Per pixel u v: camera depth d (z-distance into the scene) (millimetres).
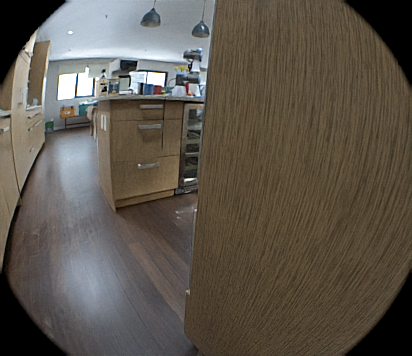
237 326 347
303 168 212
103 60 5652
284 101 215
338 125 169
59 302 660
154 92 1560
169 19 2829
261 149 255
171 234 1405
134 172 1573
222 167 318
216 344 434
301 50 178
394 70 99
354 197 165
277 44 200
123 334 627
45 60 2484
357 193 162
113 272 979
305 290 220
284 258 246
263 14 199
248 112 261
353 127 156
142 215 1585
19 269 713
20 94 1265
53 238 1092
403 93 99
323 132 185
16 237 942
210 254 380
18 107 1264
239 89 265
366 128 144
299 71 189
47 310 577
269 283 270
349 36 126
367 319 136
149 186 1703
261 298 286
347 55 137
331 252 190
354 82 142
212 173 339
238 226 309
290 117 214
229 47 261
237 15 232
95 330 598
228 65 271
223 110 296
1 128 846
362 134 149
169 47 4956
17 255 802
